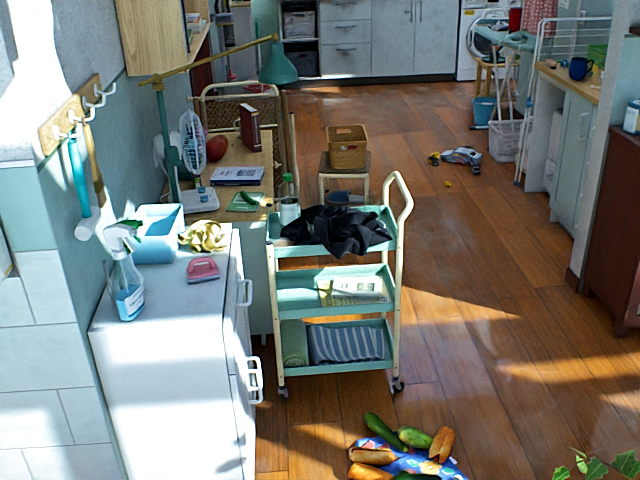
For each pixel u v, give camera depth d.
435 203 3.838
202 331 1.542
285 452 2.132
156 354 1.564
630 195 2.430
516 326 2.719
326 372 2.314
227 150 2.984
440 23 6.037
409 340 2.657
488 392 2.361
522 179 4.126
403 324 2.758
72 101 1.486
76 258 1.486
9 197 1.299
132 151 2.115
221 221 2.347
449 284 3.031
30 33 1.282
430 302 2.902
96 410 1.600
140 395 1.624
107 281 1.561
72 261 1.457
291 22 5.969
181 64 2.093
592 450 2.090
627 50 2.392
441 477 2.005
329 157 3.782
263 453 2.131
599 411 2.250
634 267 2.439
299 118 5.426
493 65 5.066
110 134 1.854
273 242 2.151
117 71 1.978
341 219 2.115
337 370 2.314
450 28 6.069
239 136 3.139
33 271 1.389
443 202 3.847
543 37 3.506
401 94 6.004
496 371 2.464
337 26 5.930
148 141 2.379
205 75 4.689
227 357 1.591
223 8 5.057
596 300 2.871
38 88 1.311
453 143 4.765
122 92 2.026
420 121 5.257
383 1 5.893
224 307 1.759
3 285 1.400
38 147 1.294
